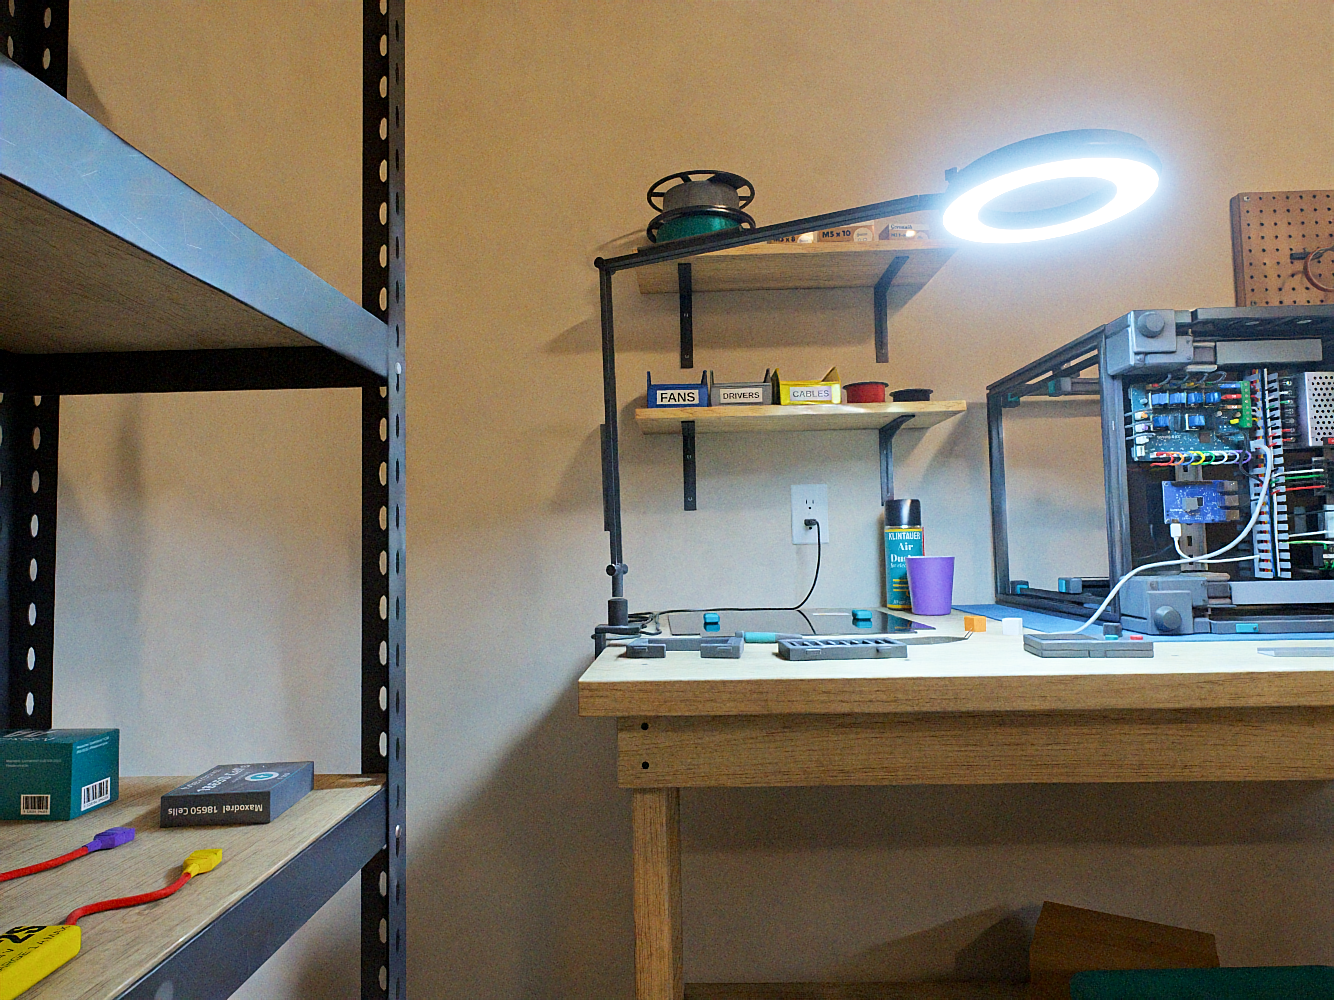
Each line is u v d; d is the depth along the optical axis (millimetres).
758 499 1526
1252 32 1550
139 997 353
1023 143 743
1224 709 806
